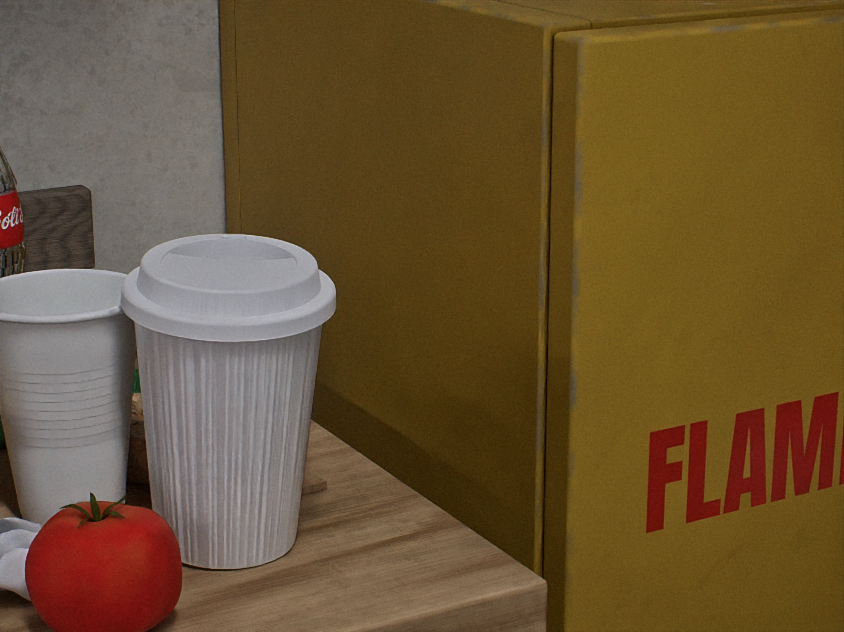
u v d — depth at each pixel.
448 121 1.054
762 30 0.983
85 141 1.308
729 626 1.087
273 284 0.776
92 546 0.729
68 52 1.285
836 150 1.032
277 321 0.769
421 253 1.106
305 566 0.826
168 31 1.318
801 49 1.000
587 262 0.965
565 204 0.961
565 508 1.006
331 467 0.942
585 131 0.942
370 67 1.129
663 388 1.013
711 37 0.967
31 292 0.871
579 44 0.929
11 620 0.773
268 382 0.785
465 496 1.102
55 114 1.292
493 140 1.012
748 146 0.999
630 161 0.961
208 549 0.816
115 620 0.732
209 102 1.348
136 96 1.319
